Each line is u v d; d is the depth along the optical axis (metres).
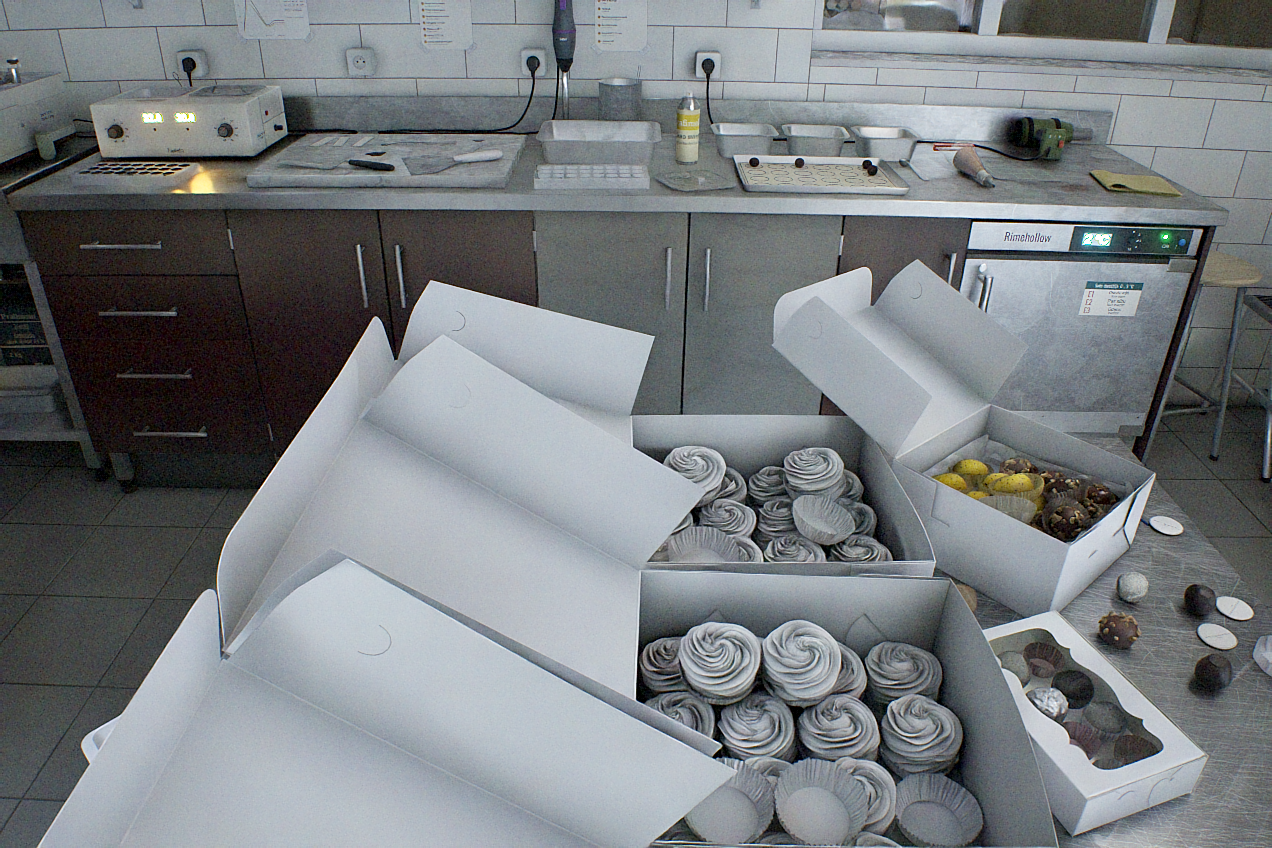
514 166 2.301
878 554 0.869
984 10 2.724
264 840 0.394
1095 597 0.890
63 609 2.170
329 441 0.610
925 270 1.039
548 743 0.468
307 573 0.438
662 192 2.141
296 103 2.661
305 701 0.458
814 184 2.214
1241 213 2.842
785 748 0.681
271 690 0.450
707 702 0.709
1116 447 1.145
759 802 0.621
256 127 2.379
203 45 2.591
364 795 0.442
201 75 2.591
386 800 0.448
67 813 0.304
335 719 0.462
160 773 0.384
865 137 2.415
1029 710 0.704
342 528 0.585
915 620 0.765
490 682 0.447
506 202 2.125
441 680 0.448
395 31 2.580
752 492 0.980
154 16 2.549
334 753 0.448
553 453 0.691
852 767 0.649
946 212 2.137
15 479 2.663
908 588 0.747
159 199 2.114
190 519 2.506
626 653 0.658
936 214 2.140
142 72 2.626
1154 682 0.789
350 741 0.458
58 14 2.541
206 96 2.377
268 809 0.405
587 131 2.544
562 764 0.476
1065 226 2.200
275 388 2.398
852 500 0.973
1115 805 0.650
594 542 0.732
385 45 2.598
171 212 2.160
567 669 0.466
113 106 2.302
